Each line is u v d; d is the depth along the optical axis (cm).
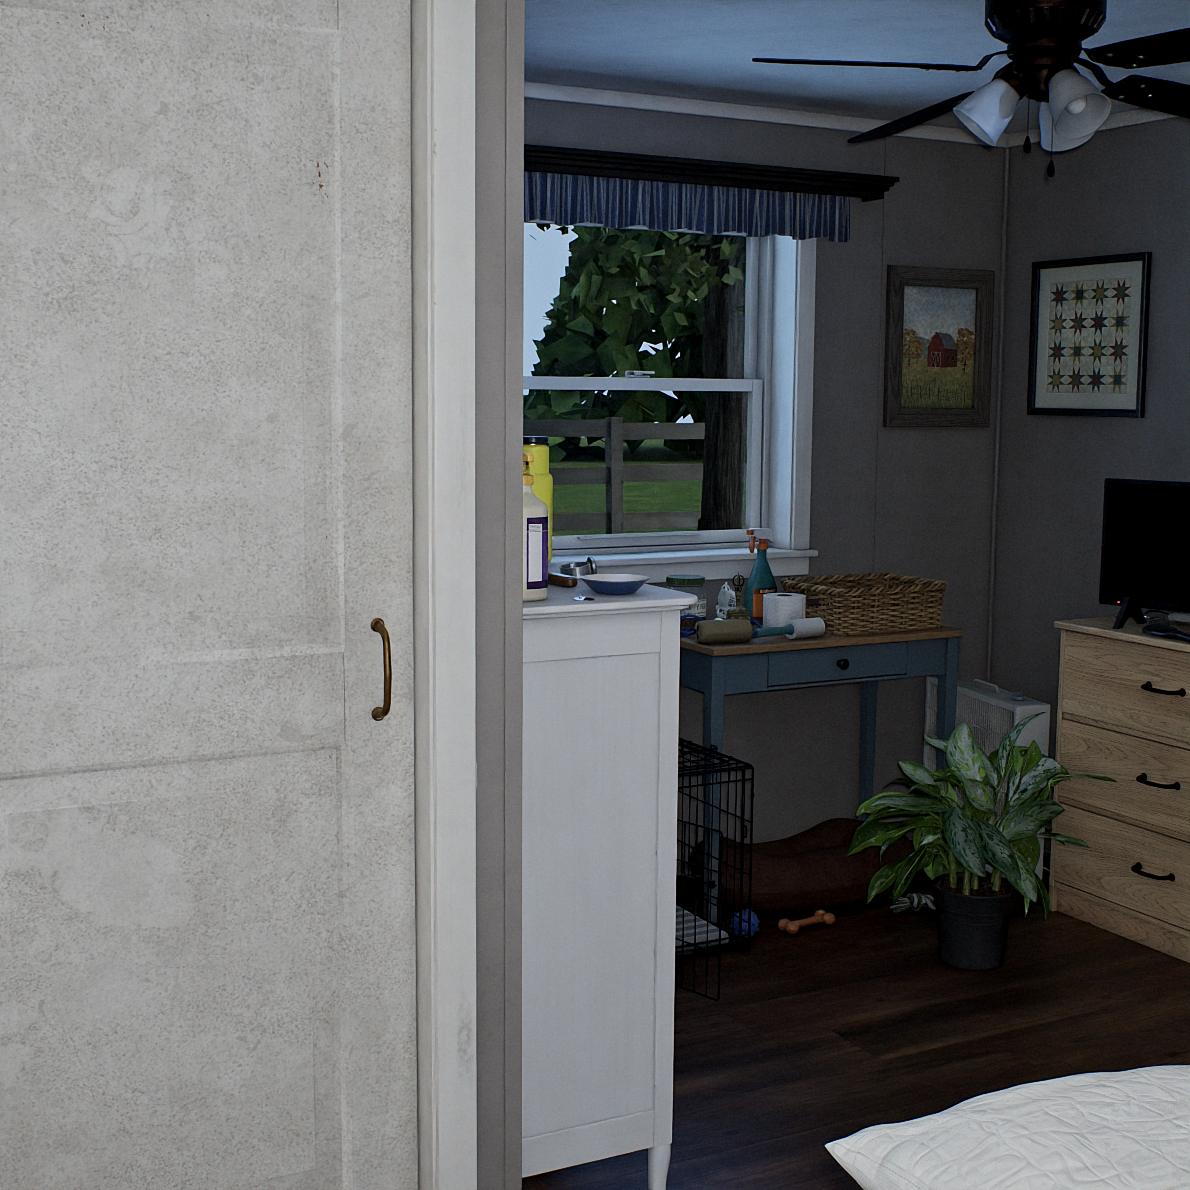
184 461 214.8
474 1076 238.0
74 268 205.4
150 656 216.2
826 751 492.5
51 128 202.1
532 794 251.0
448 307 222.5
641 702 258.2
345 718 229.4
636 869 261.4
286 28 214.4
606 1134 264.1
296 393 220.8
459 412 225.0
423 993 237.8
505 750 235.6
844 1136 306.2
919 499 498.0
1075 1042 351.4
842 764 496.0
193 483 215.7
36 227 202.7
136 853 217.9
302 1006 231.6
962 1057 343.3
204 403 215.2
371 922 234.8
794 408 472.5
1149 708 406.6
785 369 474.4
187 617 217.4
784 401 475.7
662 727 259.8
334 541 226.3
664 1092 268.2
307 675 226.0
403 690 233.0
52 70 201.4
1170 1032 357.0
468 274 223.1
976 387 501.0
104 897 216.5
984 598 514.7
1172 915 403.0
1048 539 491.9
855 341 480.1
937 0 330.0
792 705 484.6
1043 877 473.0
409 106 223.3
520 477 231.6
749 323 481.1
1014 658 508.0
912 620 453.5
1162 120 443.4
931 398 494.7
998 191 498.6
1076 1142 126.8
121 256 208.0
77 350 206.8
